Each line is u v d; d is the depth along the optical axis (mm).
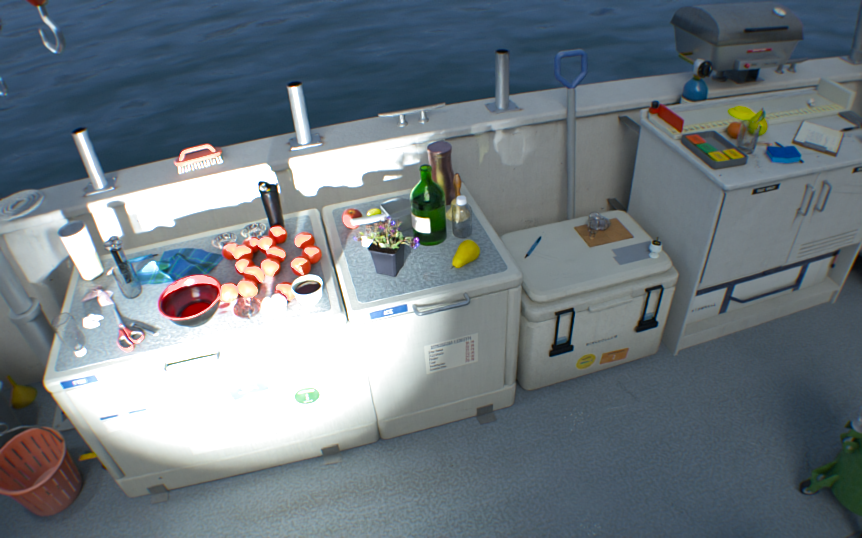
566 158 2393
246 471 1951
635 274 1972
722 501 1777
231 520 1823
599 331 2063
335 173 2146
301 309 1672
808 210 1981
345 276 1776
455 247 1855
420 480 1921
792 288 2340
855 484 1571
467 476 1924
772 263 2105
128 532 1785
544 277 1968
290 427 1871
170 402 1662
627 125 2375
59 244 1979
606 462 1929
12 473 1831
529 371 2094
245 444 1864
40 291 2065
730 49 2131
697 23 2185
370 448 2027
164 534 1782
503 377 2016
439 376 1918
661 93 2328
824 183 1918
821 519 1687
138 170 2054
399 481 1922
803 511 1716
